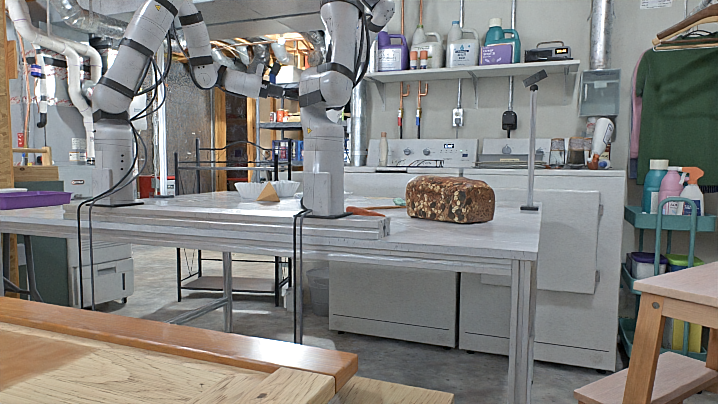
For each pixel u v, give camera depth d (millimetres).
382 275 2547
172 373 442
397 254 1030
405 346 2537
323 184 1078
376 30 1466
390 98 3247
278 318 2970
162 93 2118
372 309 2582
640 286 1219
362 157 3234
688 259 2027
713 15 2002
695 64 2313
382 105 3265
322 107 1111
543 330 2269
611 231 2134
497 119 3008
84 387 414
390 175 2491
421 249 1001
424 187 1410
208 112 7488
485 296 2355
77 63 4374
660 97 2384
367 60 1179
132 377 433
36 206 2078
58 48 4218
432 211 1393
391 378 2162
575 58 2825
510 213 1612
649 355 1207
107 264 3075
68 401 390
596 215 2119
